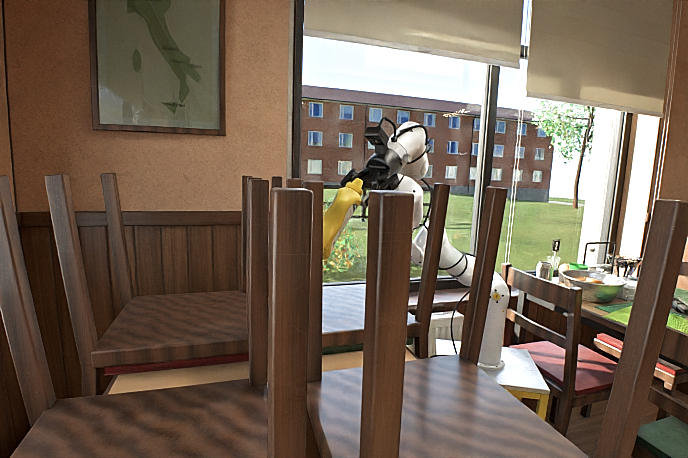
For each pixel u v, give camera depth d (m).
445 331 1.734
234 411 0.615
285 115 1.468
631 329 0.481
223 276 1.494
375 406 0.350
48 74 1.207
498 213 0.781
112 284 1.373
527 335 2.047
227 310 1.068
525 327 1.458
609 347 1.721
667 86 2.086
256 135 1.447
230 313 1.046
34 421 0.583
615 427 0.489
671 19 1.972
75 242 0.755
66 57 1.215
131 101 1.283
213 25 1.322
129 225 1.342
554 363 1.496
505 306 1.221
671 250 0.445
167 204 1.390
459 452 0.537
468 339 0.819
